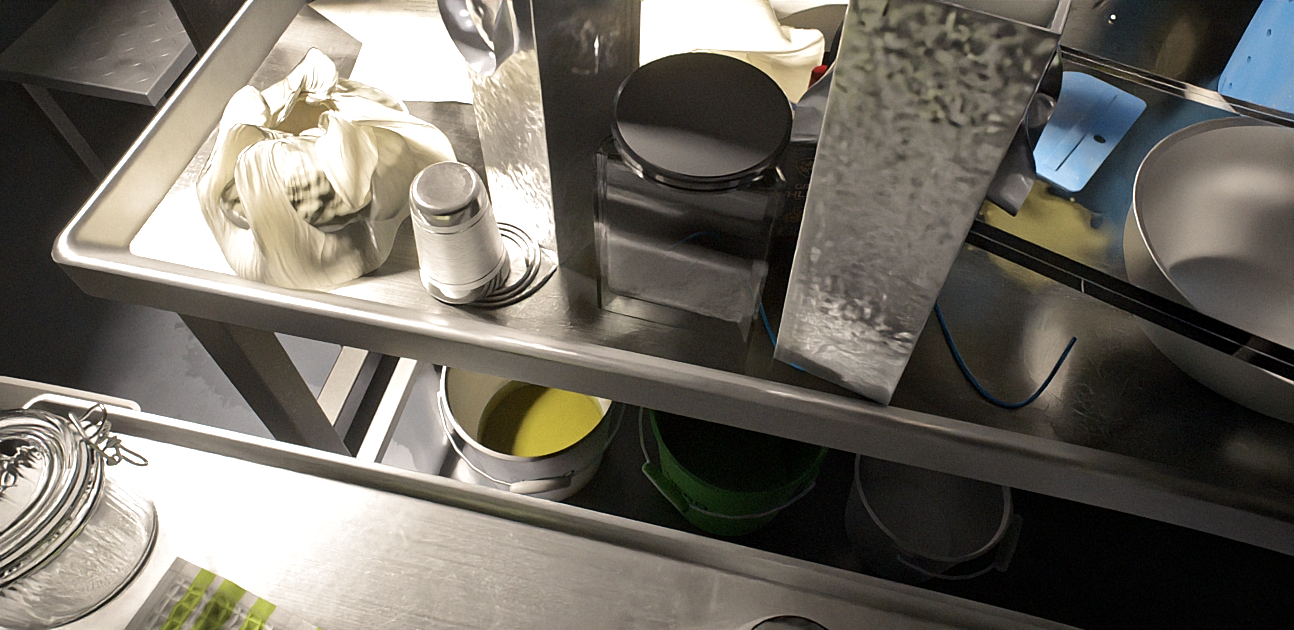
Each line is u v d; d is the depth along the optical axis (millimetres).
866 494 1441
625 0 564
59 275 1723
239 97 702
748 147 521
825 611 568
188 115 803
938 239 484
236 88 847
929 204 468
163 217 751
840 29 513
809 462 1308
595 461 1397
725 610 569
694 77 560
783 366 662
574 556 590
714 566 586
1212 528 596
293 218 683
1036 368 662
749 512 1274
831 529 1409
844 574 566
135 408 1083
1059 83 473
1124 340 678
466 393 1395
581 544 595
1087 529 1412
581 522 598
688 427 1513
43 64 1458
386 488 619
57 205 1834
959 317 690
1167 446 625
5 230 1793
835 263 544
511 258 725
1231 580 1373
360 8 929
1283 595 1366
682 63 568
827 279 561
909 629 562
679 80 558
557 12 526
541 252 729
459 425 1279
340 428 1408
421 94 847
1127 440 627
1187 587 1363
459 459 1482
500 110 635
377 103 720
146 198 755
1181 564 1383
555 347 635
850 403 631
